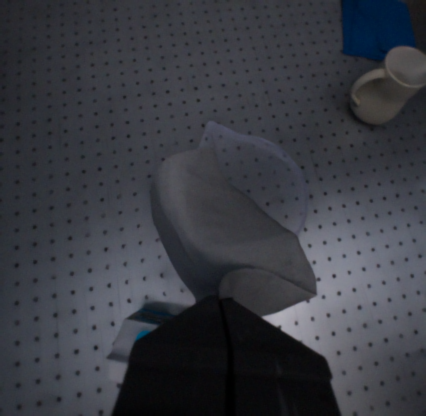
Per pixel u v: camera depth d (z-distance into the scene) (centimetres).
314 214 39.4
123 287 34.8
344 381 33.5
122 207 37.7
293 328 34.8
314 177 41.0
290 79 45.9
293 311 35.4
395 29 50.0
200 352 6.3
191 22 47.9
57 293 34.0
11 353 31.7
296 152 42.0
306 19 50.1
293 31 49.0
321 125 43.8
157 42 46.1
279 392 5.8
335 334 35.0
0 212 36.3
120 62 44.9
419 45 50.5
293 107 44.3
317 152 42.3
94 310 33.7
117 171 39.1
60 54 44.1
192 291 25.1
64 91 42.3
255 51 47.1
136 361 6.0
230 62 46.7
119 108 42.0
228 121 42.7
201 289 23.9
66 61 43.8
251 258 19.1
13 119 40.2
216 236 19.8
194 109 42.9
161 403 5.4
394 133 44.4
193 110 42.8
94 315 33.6
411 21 52.2
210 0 49.7
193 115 42.5
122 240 36.4
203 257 19.5
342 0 52.0
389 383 33.7
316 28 49.7
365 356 34.5
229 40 47.3
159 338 6.8
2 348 31.8
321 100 45.1
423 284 37.6
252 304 18.8
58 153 39.2
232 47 46.9
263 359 6.3
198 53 46.1
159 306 34.4
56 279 34.4
